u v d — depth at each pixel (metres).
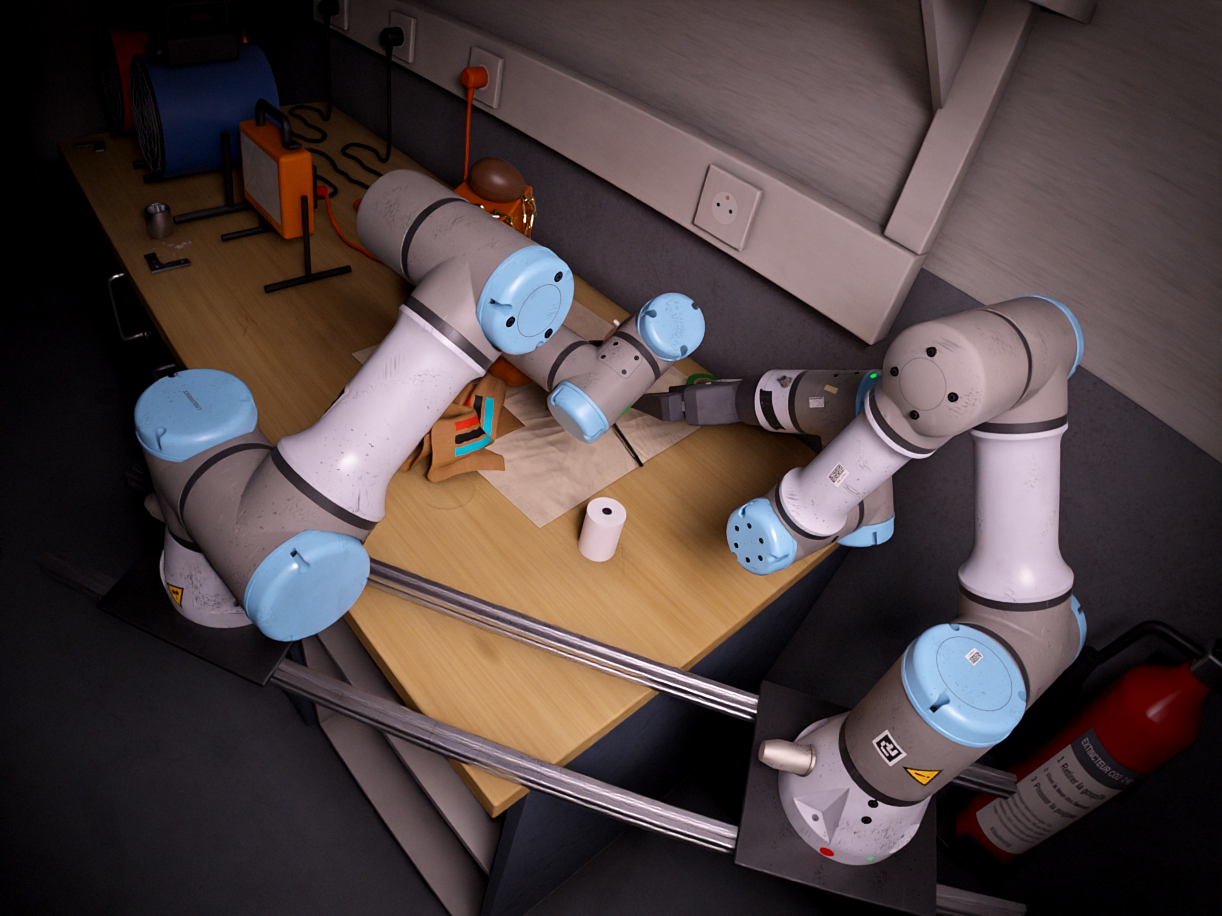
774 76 0.831
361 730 1.356
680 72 0.927
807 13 0.768
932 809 0.594
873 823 0.518
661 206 0.988
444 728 0.582
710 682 0.664
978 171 0.700
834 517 0.557
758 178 0.858
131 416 1.992
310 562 0.444
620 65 0.996
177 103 1.014
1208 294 0.576
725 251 0.937
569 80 1.025
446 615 0.688
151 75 0.987
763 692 0.659
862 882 0.537
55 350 2.131
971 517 0.847
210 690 1.459
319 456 0.460
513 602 0.714
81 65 2.439
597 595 0.741
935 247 0.767
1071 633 0.526
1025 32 0.599
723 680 0.942
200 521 0.469
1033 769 0.775
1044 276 0.689
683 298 0.672
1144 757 0.646
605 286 1.189
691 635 0.725
